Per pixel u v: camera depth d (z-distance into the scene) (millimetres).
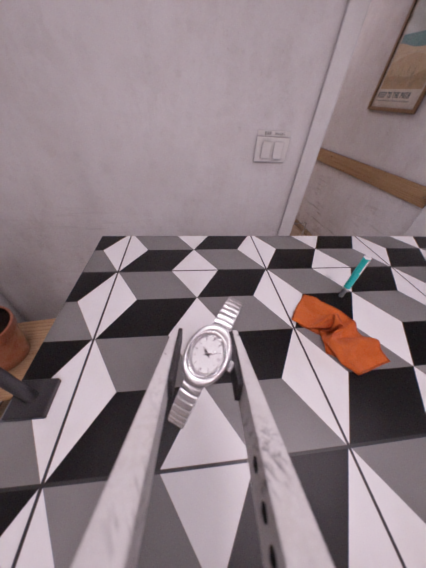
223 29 586
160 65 616
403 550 241
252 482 55
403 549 241
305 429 328
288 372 397
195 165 819
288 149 831
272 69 661
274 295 551
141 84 638
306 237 800
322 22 605
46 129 674
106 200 856
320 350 436
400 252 760
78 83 615
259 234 1092
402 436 328
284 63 655
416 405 364
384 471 295
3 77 582
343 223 2084
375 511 264
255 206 979
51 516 245
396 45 1459
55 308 1225
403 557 237
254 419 58
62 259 1011
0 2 496
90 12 530
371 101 1677
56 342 413
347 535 248
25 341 797
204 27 578
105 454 291
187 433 315
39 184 778
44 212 850
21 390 299
